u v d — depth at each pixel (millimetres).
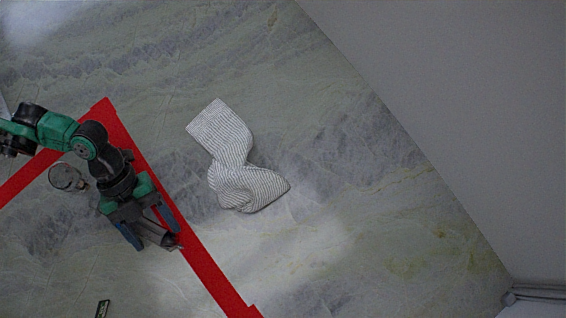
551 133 377
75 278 637
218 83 710
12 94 708
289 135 690
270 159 682
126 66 717
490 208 584
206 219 661
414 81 572
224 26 733
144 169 677
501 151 481
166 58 720
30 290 631
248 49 723
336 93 706
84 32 734
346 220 661
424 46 497
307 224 660
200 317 628
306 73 714
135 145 686
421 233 656
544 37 315
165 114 698
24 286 632
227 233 656
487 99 448
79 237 652
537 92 365
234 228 658
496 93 427
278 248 652
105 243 651
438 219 661
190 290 637
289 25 734
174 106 701
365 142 688
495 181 531
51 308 625
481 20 378
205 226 659
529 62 352
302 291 637
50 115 526
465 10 390
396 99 654
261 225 659
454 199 668
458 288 636
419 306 631
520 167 461
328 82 710
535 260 538
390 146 687
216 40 727
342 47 705
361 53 659
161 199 597
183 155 683
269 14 739
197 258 647
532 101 379
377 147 687
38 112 523
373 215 663
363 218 662
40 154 682
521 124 416
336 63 718
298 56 721
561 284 500
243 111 699
